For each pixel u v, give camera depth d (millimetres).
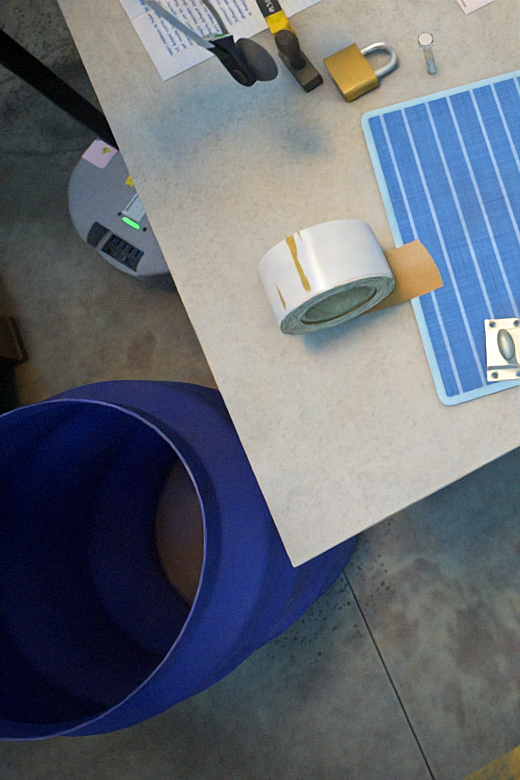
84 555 1094
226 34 535
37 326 1402
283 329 585
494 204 674
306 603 1065
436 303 649
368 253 578
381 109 698
